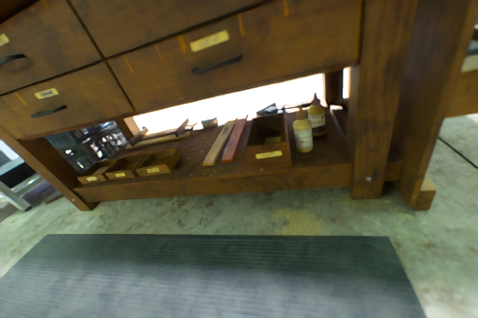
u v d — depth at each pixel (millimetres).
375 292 472
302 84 1856
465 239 515
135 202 1041
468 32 349
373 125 524
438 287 454
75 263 807
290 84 1953
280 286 536
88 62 559
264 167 709
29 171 1361
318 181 690
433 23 415
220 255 657
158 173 884
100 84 594
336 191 745
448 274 468
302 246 607
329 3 391
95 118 677
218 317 517
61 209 1192
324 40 428
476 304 414
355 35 414
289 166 683
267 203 790
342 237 599
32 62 592
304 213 705
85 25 501
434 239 532
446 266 481
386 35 409
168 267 673
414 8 379
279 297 515
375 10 390
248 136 733
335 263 545
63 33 524
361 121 523
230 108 1851
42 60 582
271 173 700
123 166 1041
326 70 480
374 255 536
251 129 791
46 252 910
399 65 435
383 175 610
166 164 847
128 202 1059
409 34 402
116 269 727
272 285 543
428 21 429
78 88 617
